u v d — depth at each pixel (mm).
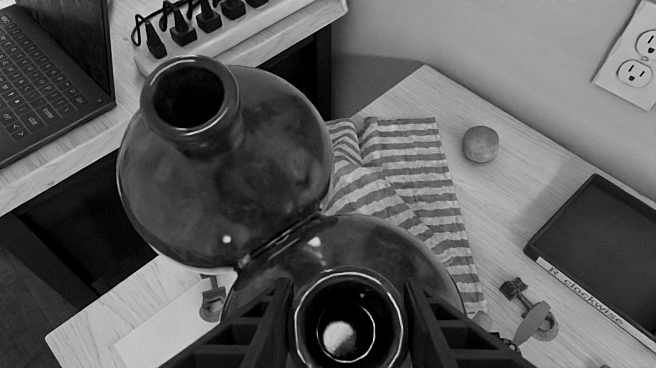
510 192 615
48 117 627
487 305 526
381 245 180
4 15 759
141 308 526
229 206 180
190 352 100
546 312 435
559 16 572
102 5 558
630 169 619
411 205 599
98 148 635
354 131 652
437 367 99
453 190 612
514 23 621
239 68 207
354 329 221
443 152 650
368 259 174
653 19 495
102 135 628
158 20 770
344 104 1042
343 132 646
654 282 537
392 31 798
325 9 792
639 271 545
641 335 492
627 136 596
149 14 779
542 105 662
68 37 669
